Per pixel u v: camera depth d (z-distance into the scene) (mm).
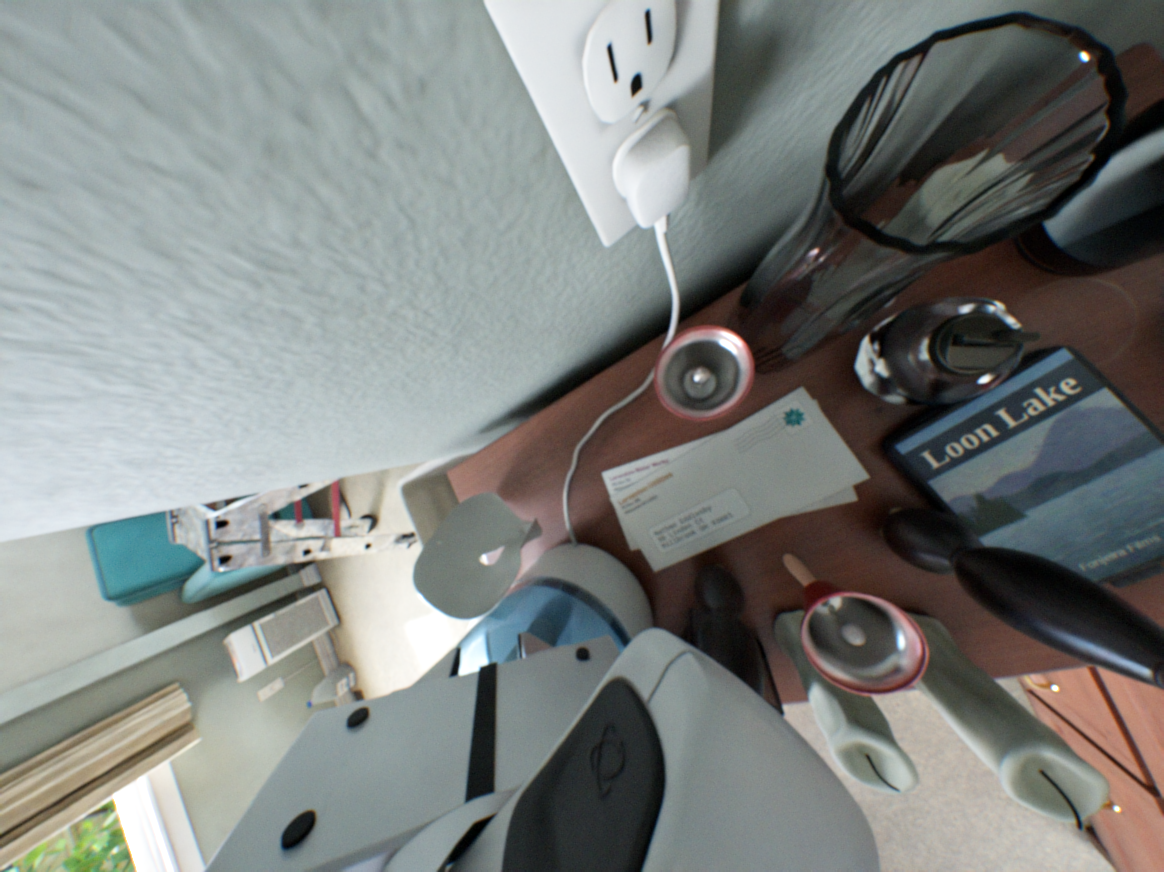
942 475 211
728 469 280
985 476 202
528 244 144
